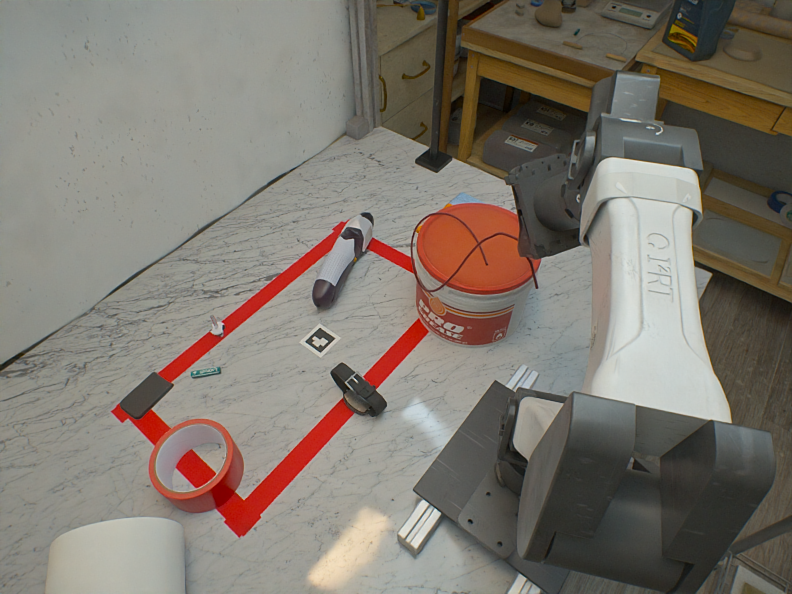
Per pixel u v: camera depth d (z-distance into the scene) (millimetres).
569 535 258
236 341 794
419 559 593
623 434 221
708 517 226
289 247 928
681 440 250
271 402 726
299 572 584
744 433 219
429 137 2127
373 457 674
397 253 916
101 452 677
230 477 619
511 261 712
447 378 751
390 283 871
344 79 1080
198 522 620
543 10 1804
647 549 252
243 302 845
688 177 318
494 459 634
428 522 592
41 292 755
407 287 865
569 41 1764
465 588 573
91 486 647
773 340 1883
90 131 703
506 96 2657
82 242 775
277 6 849
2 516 622
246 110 913
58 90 645
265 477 656
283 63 920
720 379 1777
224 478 605
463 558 594
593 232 343
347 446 684
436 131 1024
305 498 639
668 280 272
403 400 728
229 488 626
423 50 1783
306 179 1057
